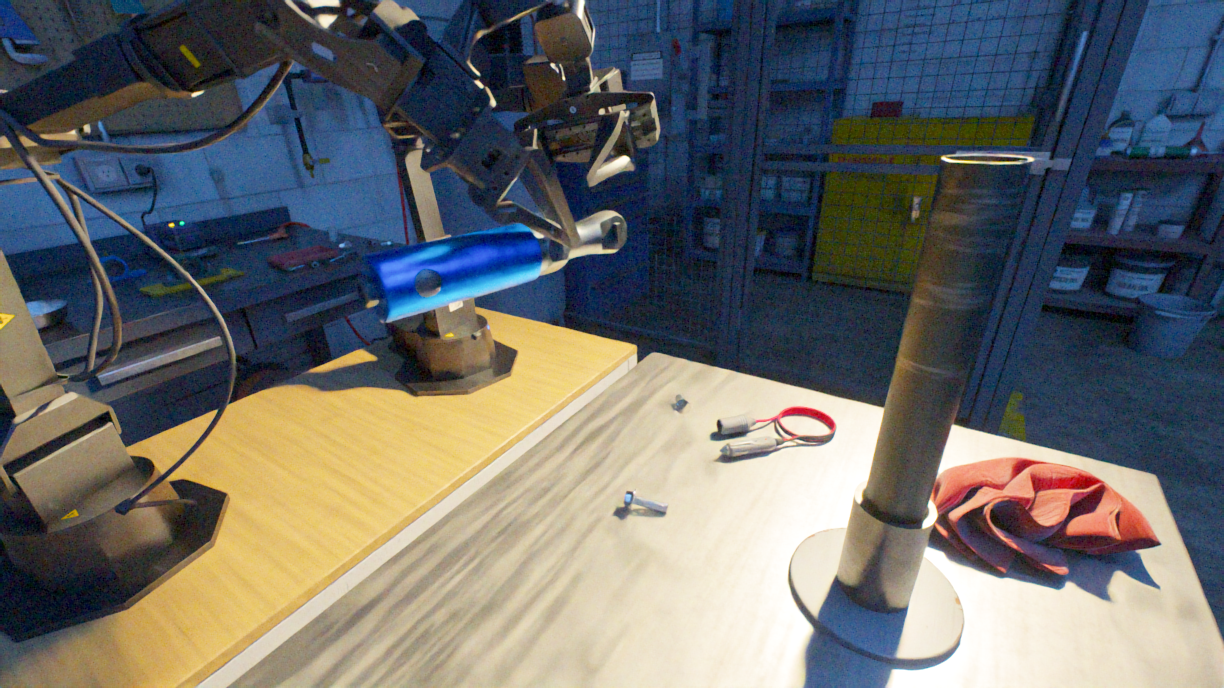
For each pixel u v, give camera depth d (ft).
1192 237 9.244
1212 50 8.901
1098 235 9.600
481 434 2.462
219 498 2.079
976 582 1.665
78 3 4.885
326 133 7.213
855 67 11.840
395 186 8.252
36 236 5.149
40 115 1.091
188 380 6.482
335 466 2.285
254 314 4.786
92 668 1.486
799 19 10.839
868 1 11.265
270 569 1.783
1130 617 1.537
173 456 2.400
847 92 12.107
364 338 8.374
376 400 2.788
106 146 1.150
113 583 1.718
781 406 2.640
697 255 14.195
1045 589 1.633
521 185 7.617
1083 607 1.572
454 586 1.730
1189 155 8.792
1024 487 1.791
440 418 2.603
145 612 1.647
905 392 1.299
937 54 10.957
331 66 0.956
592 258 9.645
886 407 1.378
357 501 2.075
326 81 6.593
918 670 1.422
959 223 1.098
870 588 1.532
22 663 1.508
